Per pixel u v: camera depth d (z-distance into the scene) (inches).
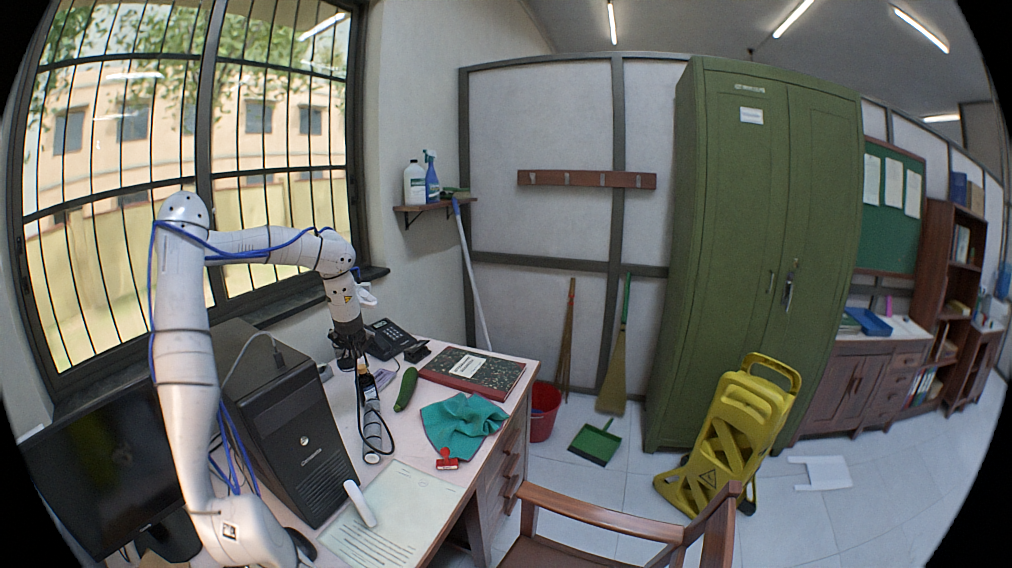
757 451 28.62
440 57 62.85
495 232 78.73
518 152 71.72
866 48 55.85
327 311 42.89
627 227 66.64
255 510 7.99
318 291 42.50
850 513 19.80
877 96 88.18
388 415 32.30
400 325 60.32
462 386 37.35
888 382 30.95
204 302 11.40
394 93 51.42
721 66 35.55
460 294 83.69
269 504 17.31
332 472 19.07
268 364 17.33
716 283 44.05
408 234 60.87
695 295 45.83
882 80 68.53
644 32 133.55
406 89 54.32
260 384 15.09
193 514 5.75
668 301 60.26
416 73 56.18
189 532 9.96
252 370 16.31
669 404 51.41
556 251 74.09
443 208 72.26
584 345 76.96
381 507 20.24
